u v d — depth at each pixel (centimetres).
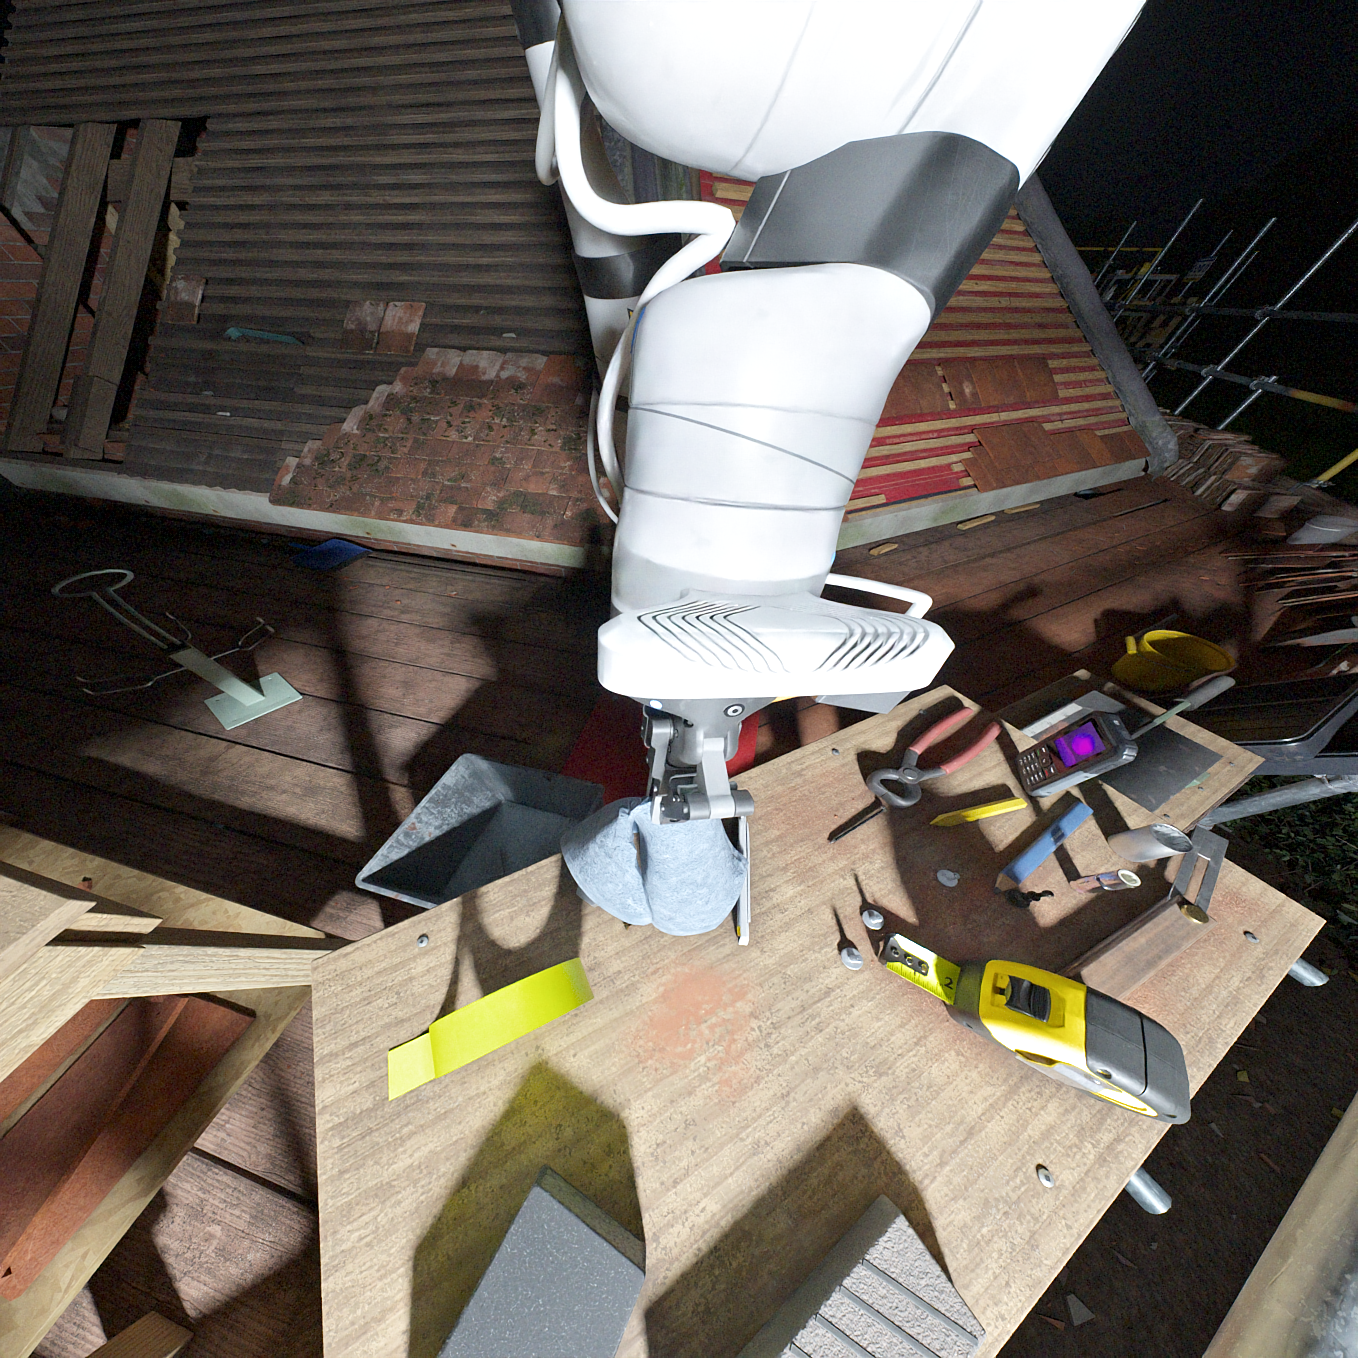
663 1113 27.2
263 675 143.9
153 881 76.4
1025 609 181.8
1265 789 284.7
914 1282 21.5
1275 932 35.7
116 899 74.1
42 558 199.5
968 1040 30.2
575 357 154.8
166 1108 55.0
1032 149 8.0
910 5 7.0
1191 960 34.1
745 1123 26.9
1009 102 7.8
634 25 7.2
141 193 199.1
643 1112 27.2
